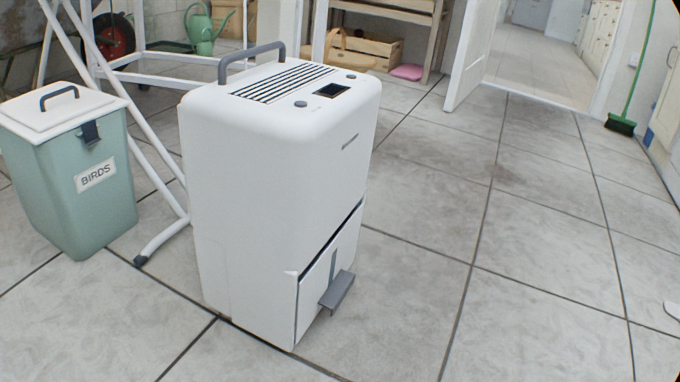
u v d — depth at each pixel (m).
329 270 0.738
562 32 6.255
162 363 0.656
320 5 1.385
